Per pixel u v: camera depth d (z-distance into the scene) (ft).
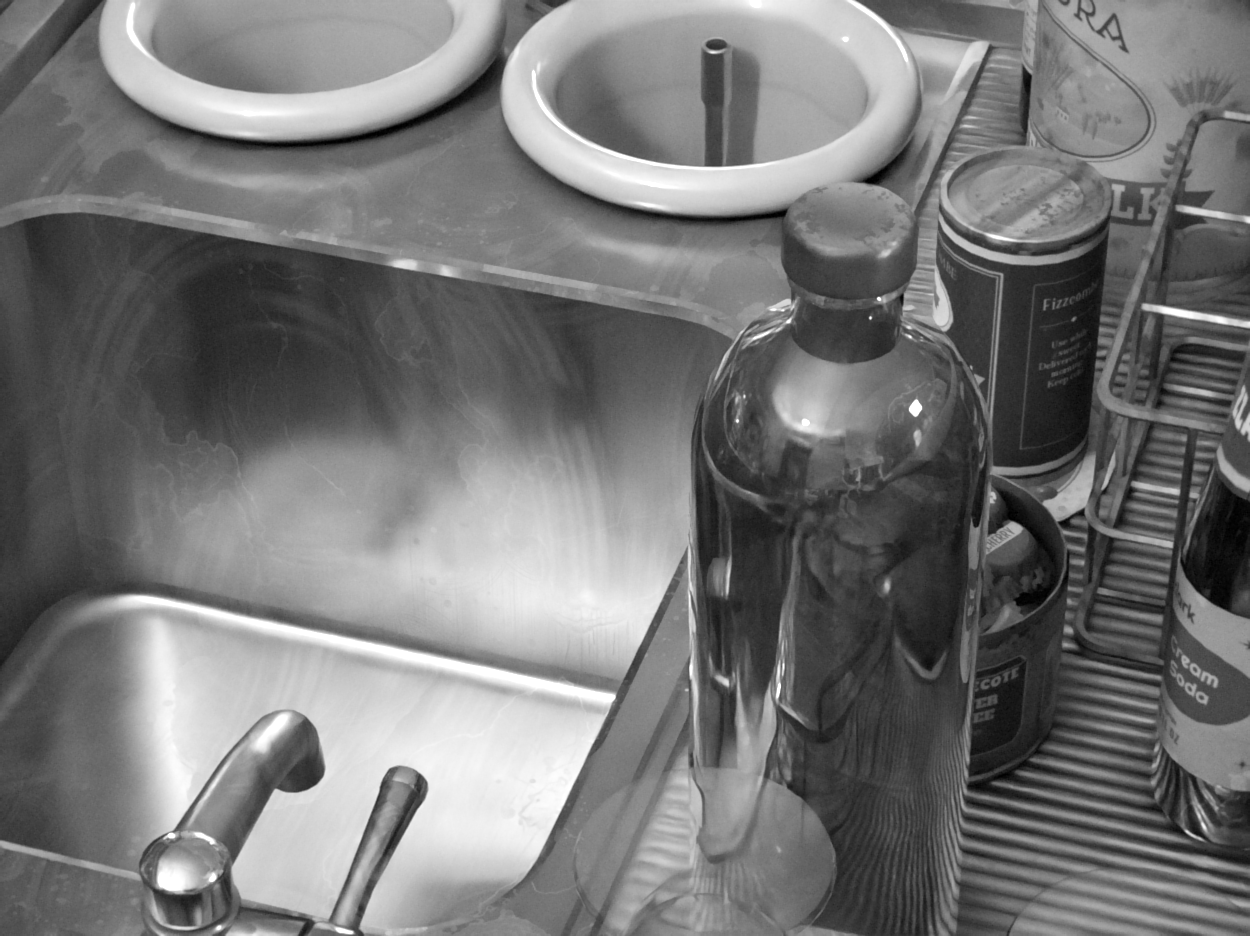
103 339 4.868
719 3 5.050
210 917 3.401
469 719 4.952
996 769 3.705
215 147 4.828
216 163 4.792
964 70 4.967
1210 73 4.184
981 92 4.915
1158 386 4.276
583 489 4.743
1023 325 3.962
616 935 3.522
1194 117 4.115
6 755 4.901
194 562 5.103
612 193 4.631
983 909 3.546
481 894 4.657
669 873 3.598
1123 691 3.836
